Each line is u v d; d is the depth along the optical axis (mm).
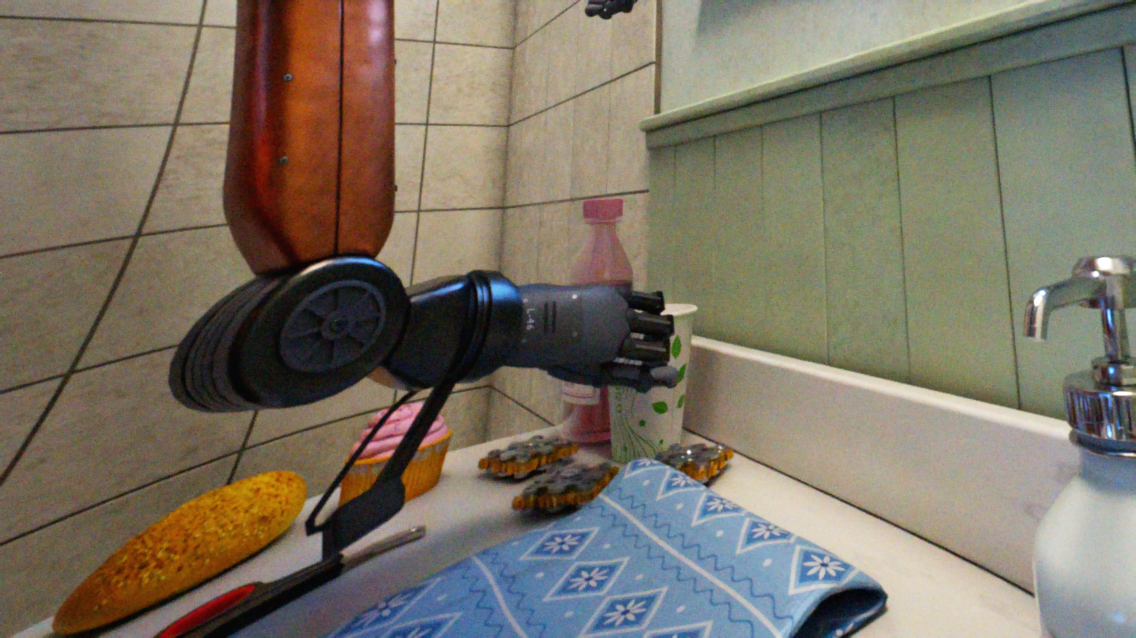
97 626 539
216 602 504
